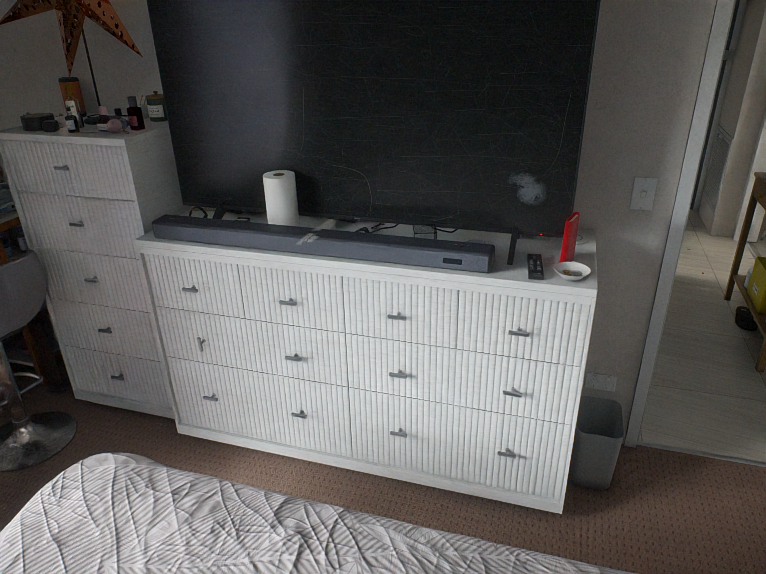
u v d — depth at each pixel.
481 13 1.687
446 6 1.706
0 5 2.489
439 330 1.936
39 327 2.772
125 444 2.574
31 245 2.437
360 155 1.984
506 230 1.945
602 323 2.301
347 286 1.969
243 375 2.295
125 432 2.646
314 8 1.820
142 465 1.618
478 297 1.841
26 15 2.190
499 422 2.024
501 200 1.906
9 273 2.182
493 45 1.714
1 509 2.257
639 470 2.368
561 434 1.970
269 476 2.382
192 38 1.982
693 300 3.649
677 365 3.022
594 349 2.359
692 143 1.924
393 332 1.996
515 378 1.929
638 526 2.120
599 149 2.028
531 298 1.789
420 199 1.988
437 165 1.919
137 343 2.510
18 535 1.391
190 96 2.078
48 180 2.264
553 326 1.807
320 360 2.143
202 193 2.241
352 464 2.306
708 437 2.532
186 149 2.178
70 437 2.607
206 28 1.952
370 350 2.056
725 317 3.452
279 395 2.281
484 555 1.333
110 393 2.707
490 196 1.911
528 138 1.797
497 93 1.768
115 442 2.587
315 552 1.324
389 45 1.801
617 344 2.320
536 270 1.791
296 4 1.831
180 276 2.169
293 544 1.342
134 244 2.273
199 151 2.165
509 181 1.872
